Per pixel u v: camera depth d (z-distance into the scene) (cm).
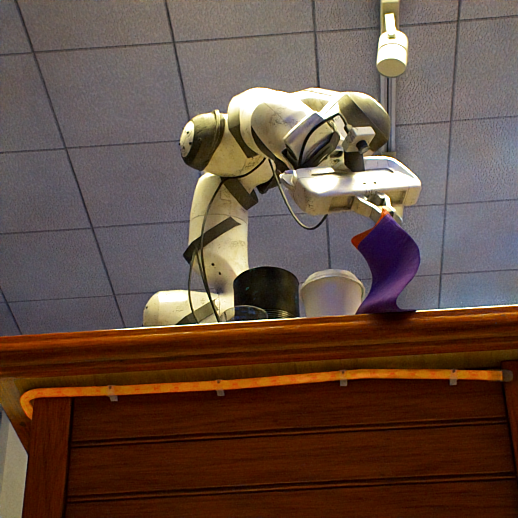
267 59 283.6
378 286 164.5
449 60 285.2
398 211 300.8
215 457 156.2
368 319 159.3
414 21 275.0
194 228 229.5
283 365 159.5
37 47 279.3
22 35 276.2
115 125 301.1
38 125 300.7
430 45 281.1
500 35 279.2
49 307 367.0
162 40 278.2
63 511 153.2
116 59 282.8
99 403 162.1
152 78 288.0
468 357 158.7
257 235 339.4
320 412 158.6
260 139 189.5
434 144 309.4
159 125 301.3
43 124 300.4
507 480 151.3
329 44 280.2
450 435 155.3
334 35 277.9
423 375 157.5
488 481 151.4
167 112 297.6
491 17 275.2
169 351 158.7
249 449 156.5
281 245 343.5
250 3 269.5
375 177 177.0
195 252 225.7
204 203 229.9
